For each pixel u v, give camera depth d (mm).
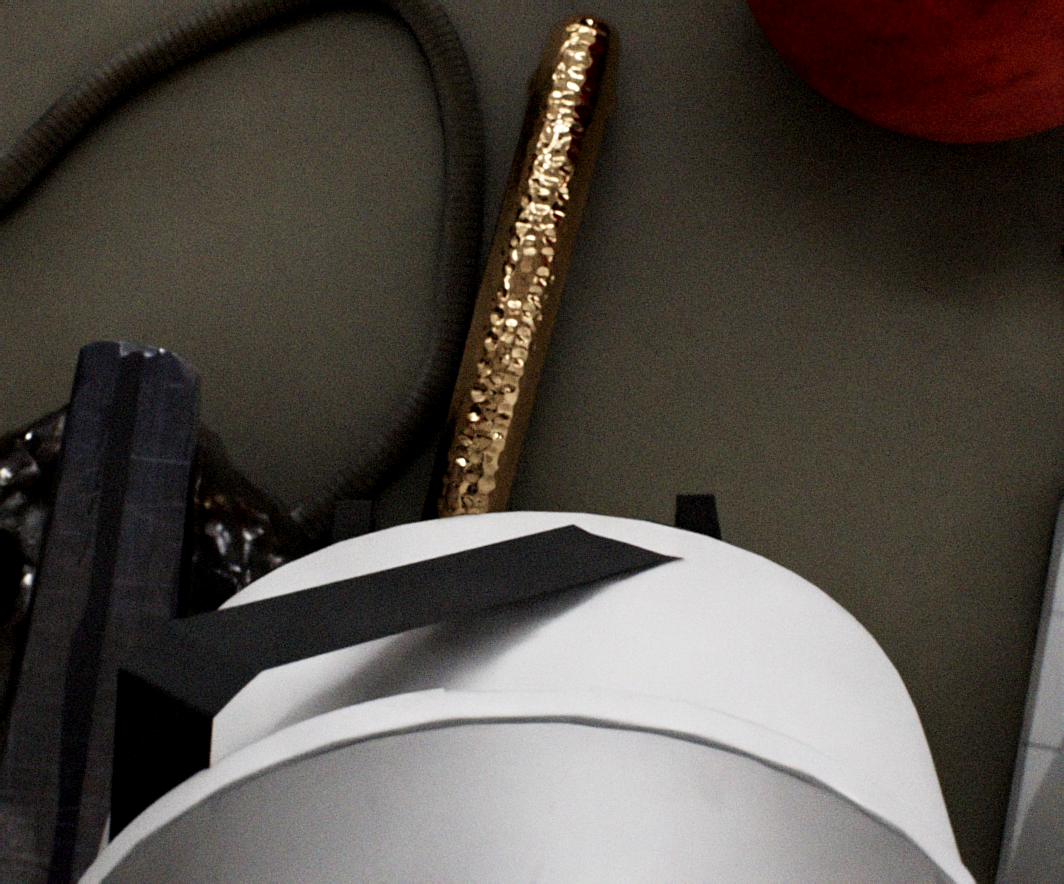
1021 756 304
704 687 171
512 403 292
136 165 307
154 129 307
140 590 261
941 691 307
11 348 305
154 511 262
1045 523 309
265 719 172
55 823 259
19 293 305
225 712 177
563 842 131
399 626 163
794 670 179
